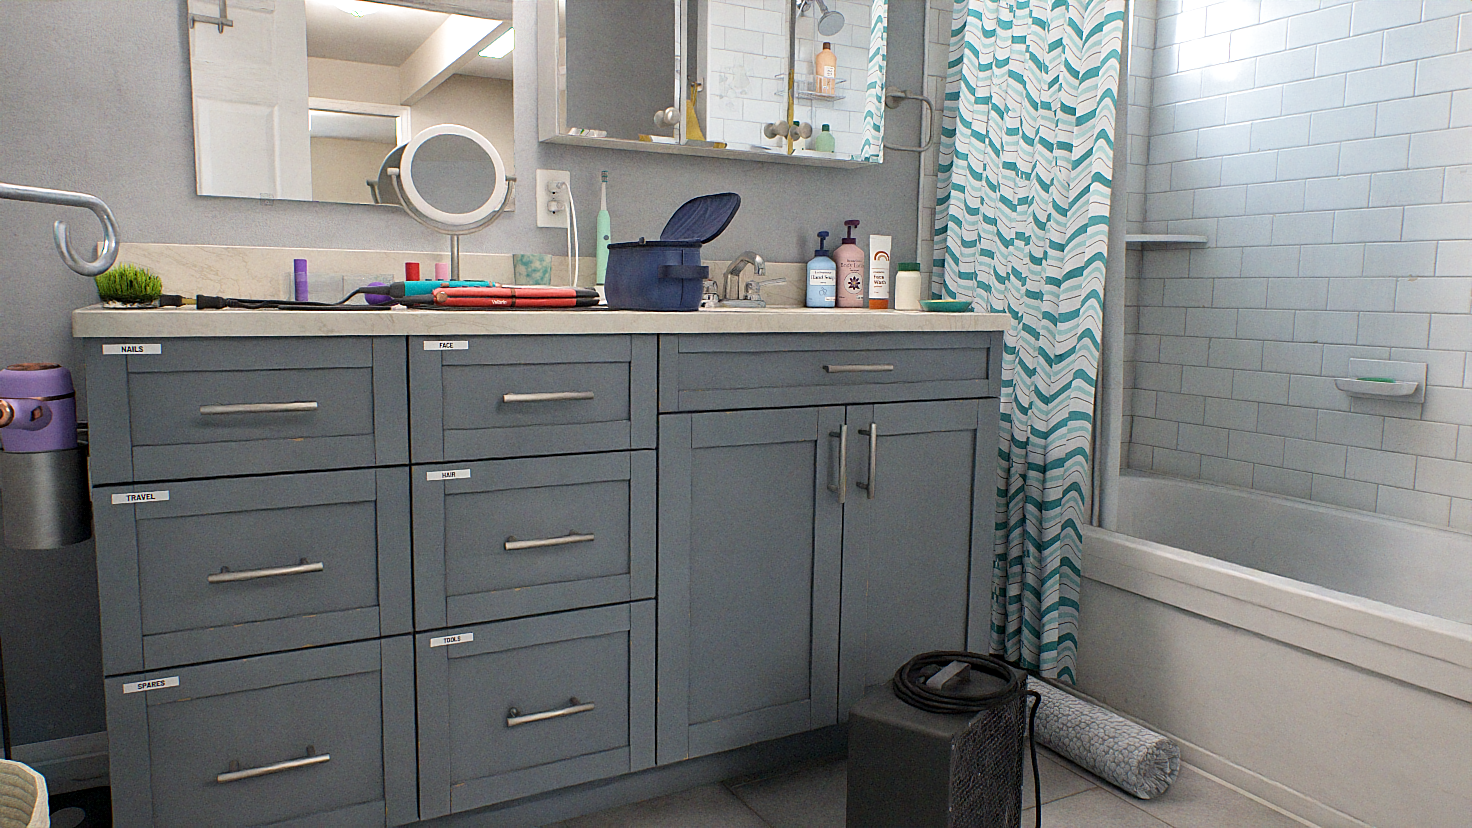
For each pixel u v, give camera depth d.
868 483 1.788
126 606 1.290
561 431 1.544
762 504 1.742
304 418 1.374
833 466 1.795
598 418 1.579
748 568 1.743
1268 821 1.745
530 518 1.544
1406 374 2.264
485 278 1.986
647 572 1.641
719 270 2.230
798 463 1.768
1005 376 2.255
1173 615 1.969
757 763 1.891
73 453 1.311
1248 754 1.841
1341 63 2.367
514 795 1.574
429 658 1.485
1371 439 2.345
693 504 1.677
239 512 1.348
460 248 1.977
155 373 1.283
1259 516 2.533
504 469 1.508
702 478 1.679
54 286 1.668
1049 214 2.134
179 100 1.723
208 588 1.340
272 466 1.354
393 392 1.418
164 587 1.315
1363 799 1.662
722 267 2.233
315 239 1.850
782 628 1.791
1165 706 1.995
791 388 1.734
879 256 2.201
